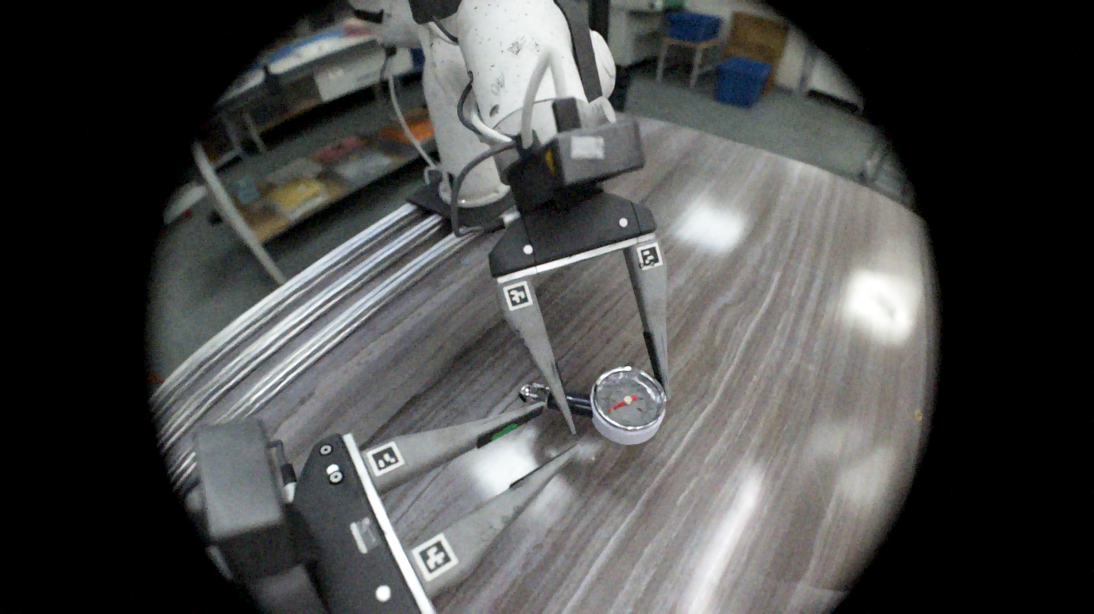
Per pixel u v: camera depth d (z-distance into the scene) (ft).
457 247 1.759
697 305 1.483
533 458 1.108
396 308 1.546
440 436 0.696
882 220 1.874
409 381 1.306
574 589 0.879
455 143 1.648
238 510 0.281
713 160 2.313
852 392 1.185
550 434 1.156
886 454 1.027
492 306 1.529
